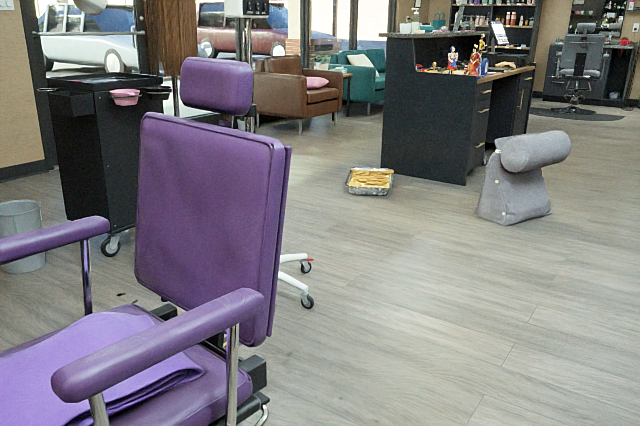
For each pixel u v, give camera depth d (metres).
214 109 1.136
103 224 1.311
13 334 2.064
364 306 2.307
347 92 6.644
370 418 1.661
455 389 1.798
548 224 3.278
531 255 2.839
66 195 2.803
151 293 2.385
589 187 4.028
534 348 2.031
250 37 2.056
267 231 1.050
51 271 2.573
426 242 2.982
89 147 2.574
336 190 3.857
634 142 5.577
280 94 5.619
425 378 1.851
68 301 2.307
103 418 0.800
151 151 1.261
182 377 1.068
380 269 2.651
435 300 2.367
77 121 2.570
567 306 2.335
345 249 2.874
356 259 2.757
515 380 1.848
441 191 3.874
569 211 3.509
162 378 1.034
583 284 2.534
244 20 2.031
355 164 4.553
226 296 0.960
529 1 8.184
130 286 2.443
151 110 2.720
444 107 3.927
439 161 4.063
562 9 8.189
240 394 1.086
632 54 7.533
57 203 3.496
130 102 2.459
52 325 2.128
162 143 1.232
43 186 3.835
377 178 3.893
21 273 2.546
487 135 5.063
